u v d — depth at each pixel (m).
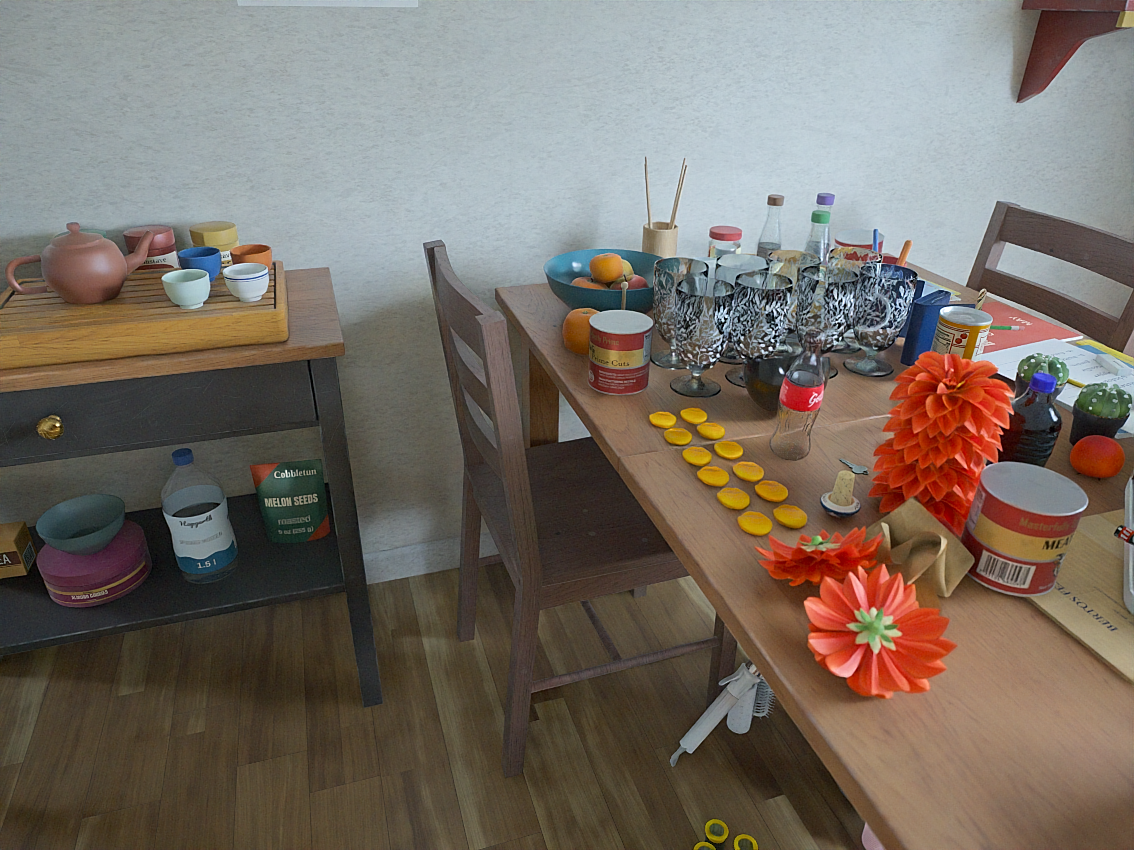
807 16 1.625
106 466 1.617
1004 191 1.985
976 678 0.697
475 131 1.531
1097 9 1.596
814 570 0.763
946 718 0.658
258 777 1.459
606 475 1.537
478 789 1.443
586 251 1.547
